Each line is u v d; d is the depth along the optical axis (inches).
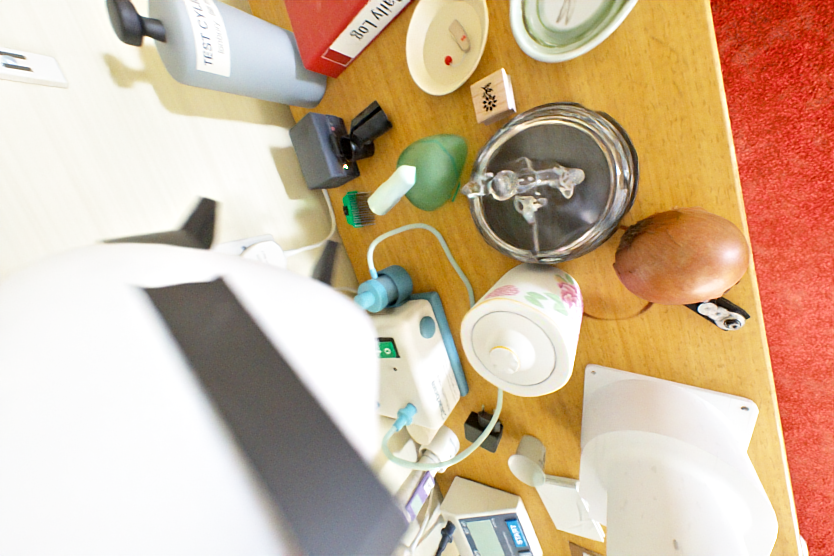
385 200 12.23
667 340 10.00
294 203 17.61
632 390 10.37
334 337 2.24
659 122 8.33
